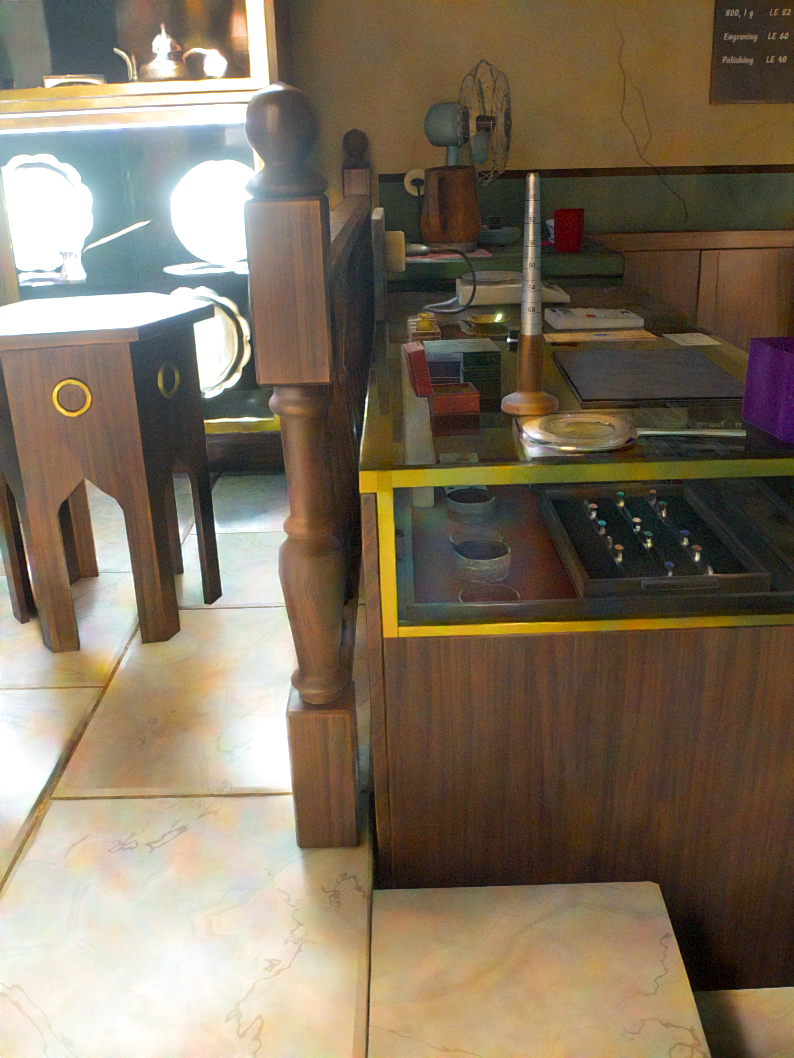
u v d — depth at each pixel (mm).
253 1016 853
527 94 2422
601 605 988
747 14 2345
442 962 905
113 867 1041
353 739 1011
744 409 996
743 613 974
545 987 874
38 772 1209
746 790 1046
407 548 1132
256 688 1388
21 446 1384
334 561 951
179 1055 816
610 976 883
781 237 2521
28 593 1640
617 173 2491
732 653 985
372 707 1005
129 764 1221
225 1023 846
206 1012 858
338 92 2418
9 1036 836
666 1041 815
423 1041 823
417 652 982
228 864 1042
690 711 1009
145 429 1420
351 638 1255
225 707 1342
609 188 2505
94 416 1388
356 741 1052
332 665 998
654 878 1089
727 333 2630
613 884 996
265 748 1246
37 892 1007
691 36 2374
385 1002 864
